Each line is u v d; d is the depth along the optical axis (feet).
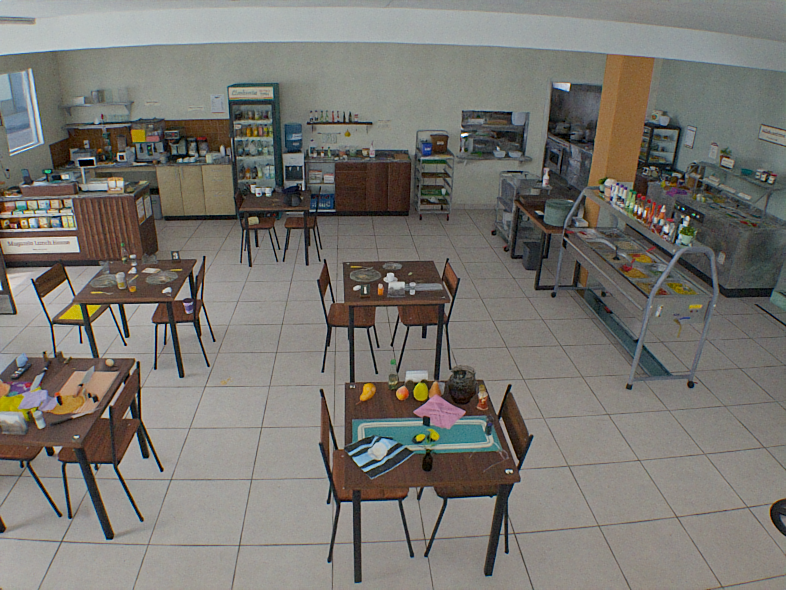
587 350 16.058
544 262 22.541
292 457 11.660
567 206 19.221
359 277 14.515
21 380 9.673
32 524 9.477
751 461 11.526
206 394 13.647
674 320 13.482
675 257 12.553
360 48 25.651
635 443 12.204
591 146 31.815
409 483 7.760
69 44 14.738
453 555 9.410
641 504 10.477
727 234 19.251
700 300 13.259
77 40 14.717
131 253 21.057
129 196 20.090
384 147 27.799
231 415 12.911
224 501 10.412
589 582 8.845
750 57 16.369
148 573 8.768
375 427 8.884
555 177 37.410
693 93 24.415
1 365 14.387
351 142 27.559
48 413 8.835
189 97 25.939
